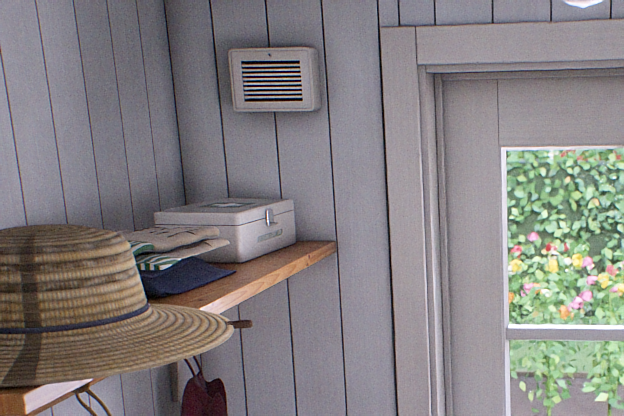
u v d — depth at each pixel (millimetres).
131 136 1679
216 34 1793
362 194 1821
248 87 1763
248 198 1814
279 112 1808
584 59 1704
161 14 1783
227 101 1817
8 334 1024
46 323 1028
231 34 1789
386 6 1741
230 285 1433
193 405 1715
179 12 1793
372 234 1835
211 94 1818
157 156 1765
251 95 1785
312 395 1924
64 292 1033
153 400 1759
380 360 1889
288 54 1741
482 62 1728
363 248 1844
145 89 1725
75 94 1521
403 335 1859
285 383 1926
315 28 1766
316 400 1925
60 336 1030
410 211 1804
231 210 1634
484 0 1716
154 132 1755
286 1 1763
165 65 1796
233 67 1759
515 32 1709
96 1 1580
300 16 1765
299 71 1764
